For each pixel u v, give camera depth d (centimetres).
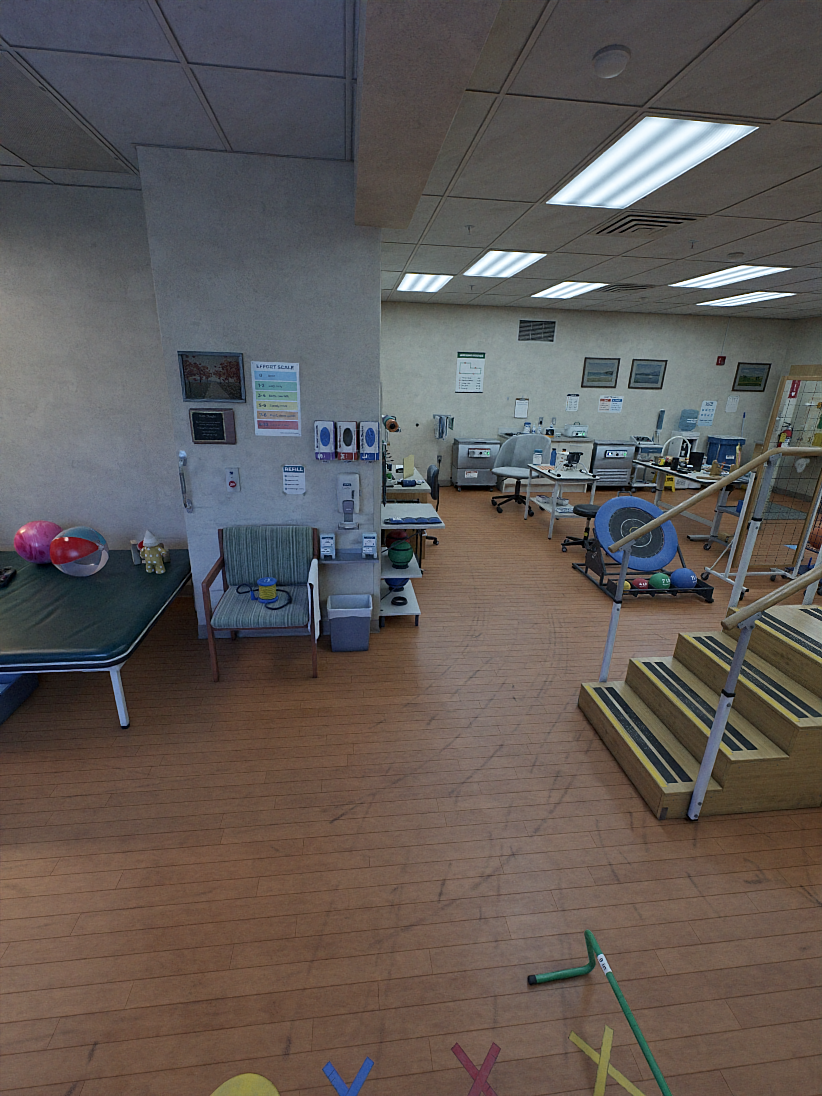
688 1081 133.5
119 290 333.1
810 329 807.6
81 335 339.4
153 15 160.0
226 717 269.0
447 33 119.6
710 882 187.1
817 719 208.4
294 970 155.9
